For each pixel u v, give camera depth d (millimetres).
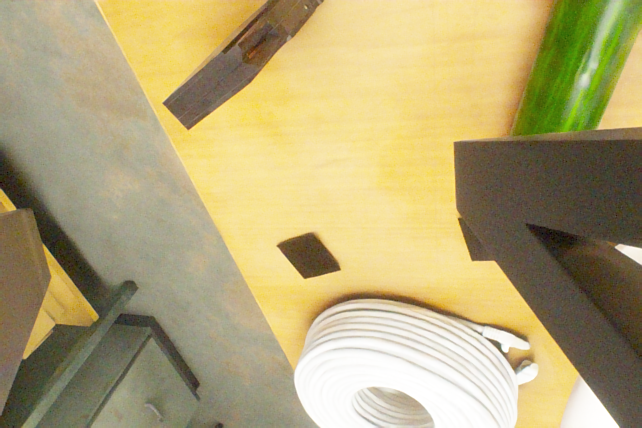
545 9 283
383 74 335
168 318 2254
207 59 302
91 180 1865
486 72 313
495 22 295
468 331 429
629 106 298
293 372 2190
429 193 378
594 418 289
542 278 69
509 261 76
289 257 461
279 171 412
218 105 283
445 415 434
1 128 1853
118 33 383
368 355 416
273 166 411
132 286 2157
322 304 493
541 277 69
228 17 346
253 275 500
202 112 289
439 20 304
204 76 275
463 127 339
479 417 415
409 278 436
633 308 60
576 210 61
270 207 439
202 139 418
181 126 417
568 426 302
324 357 439
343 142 376
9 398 2157
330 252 448
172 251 1960
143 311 2287
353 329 432
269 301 517
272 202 434
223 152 419
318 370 451
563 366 439
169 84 396
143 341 2185
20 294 73
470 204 83
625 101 297
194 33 362
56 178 1923
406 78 332
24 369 2259
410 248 416
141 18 369
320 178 403
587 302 62
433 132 348
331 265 450
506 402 431
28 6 1490
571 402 301
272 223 449
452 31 305
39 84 1662
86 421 1954
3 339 68
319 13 325
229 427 2700
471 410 412
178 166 1681
